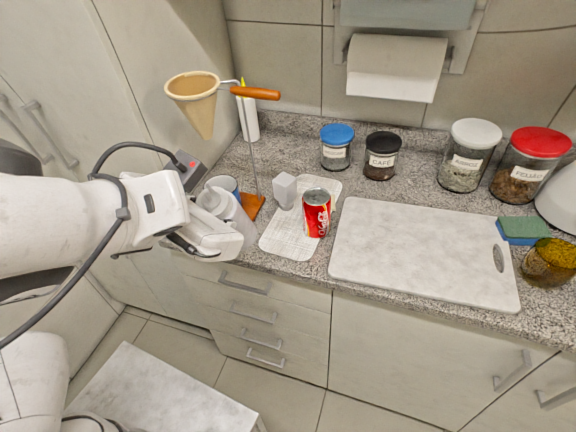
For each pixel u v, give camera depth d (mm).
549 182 832
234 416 737
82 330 1504
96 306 1552
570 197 775
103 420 574
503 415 982
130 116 729
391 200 918
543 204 832
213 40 943
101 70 666
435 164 1011
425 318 770
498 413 985
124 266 1308
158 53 754
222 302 1062
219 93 1024
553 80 845
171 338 1613
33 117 787
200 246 421
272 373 1480
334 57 955
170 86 681
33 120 789
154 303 1491
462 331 760
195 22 855
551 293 711
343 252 794
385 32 872
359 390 1220
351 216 871
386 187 954
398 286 726
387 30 867
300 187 971
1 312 1184
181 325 1656
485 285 717
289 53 993
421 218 854
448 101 948
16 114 849
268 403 1401
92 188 356
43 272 342
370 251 792
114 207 359
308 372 1256
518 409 927
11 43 696
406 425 1324
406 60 798
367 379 1125
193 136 938
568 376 749
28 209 290
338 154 963
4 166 367
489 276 731
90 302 1515
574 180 771
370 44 815
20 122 867
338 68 979
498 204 888
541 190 852
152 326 1660
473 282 723
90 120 779
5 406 429
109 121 761
